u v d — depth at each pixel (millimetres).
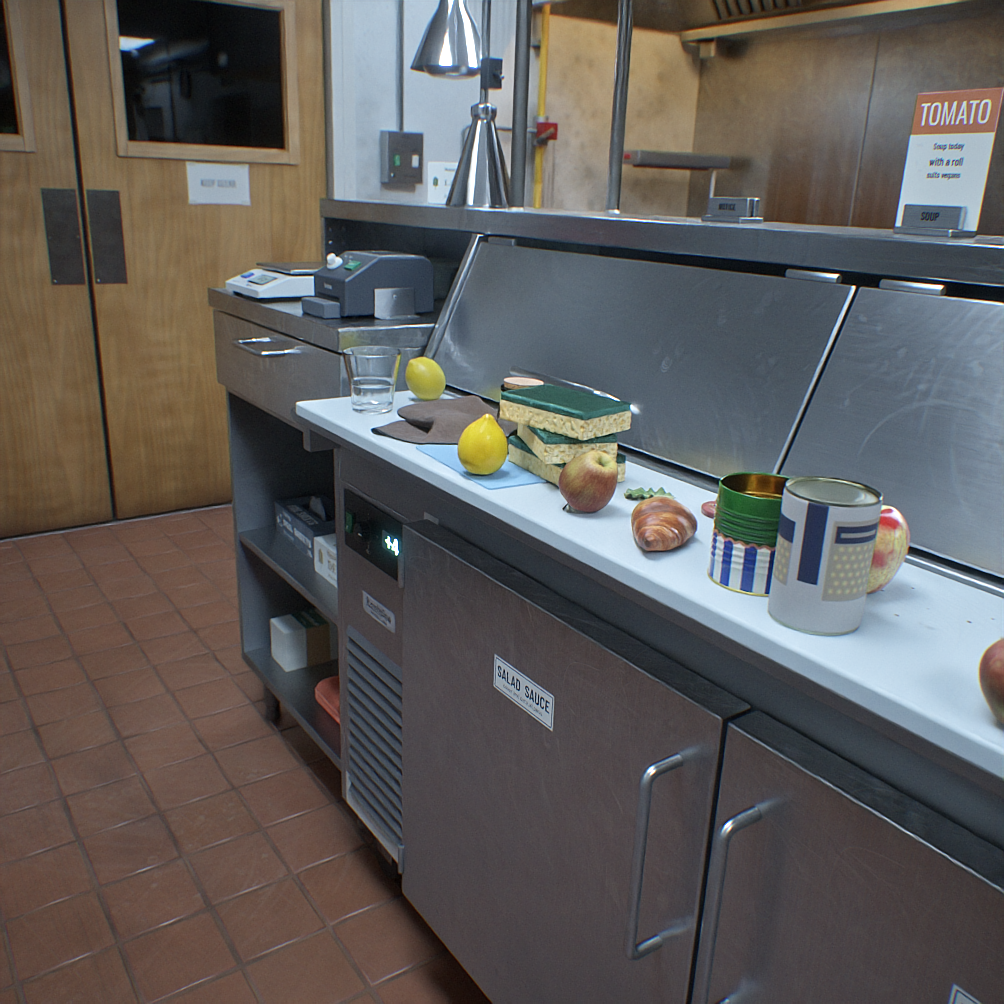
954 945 684
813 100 4096
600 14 4153
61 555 3279
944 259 941
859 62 3891
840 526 703
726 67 4450
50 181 3151
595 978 1081
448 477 1102
